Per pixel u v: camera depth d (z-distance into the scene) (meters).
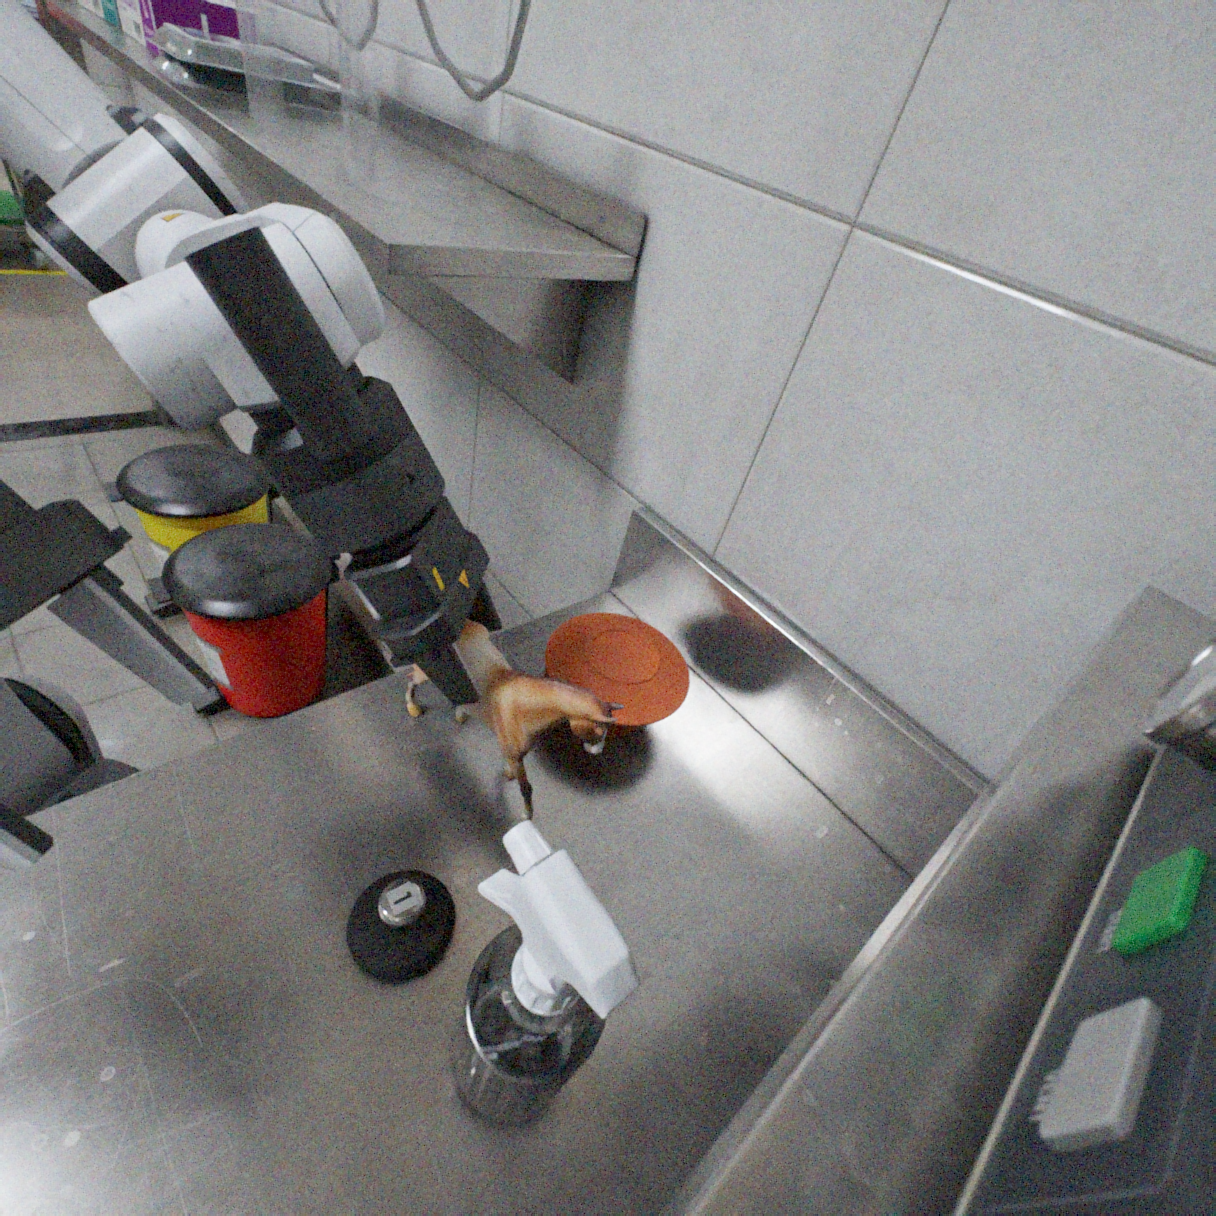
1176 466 0.338
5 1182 0.296
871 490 0.472
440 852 0.461
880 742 0.519
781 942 0.469
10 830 0.189
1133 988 0.110
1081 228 0.337
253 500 1.476
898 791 0.521
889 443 0.451
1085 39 0.314
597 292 0.623
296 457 0.316
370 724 0.528
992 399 0.394
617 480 0.689
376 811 0.473
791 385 0.495
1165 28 0.293
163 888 0.402
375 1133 0.339
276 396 0.304
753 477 0.550
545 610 0.897
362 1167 0.328
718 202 0.493
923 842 0.518
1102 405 0.354
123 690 1.453
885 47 0.378
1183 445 0.334
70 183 0.420
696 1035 0.410
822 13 0.397
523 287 0.574
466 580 0.416
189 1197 0.306
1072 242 0.342
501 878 0.298
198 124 0.635
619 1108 0.371
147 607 1.646
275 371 0.273
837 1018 0.134
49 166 0.424
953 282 0.390
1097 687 0.251
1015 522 0.406
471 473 0.935
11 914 0.374
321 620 1.419
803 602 0.552
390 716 0.539
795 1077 0.124
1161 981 0.105
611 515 0.716
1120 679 0.260
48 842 0.196
